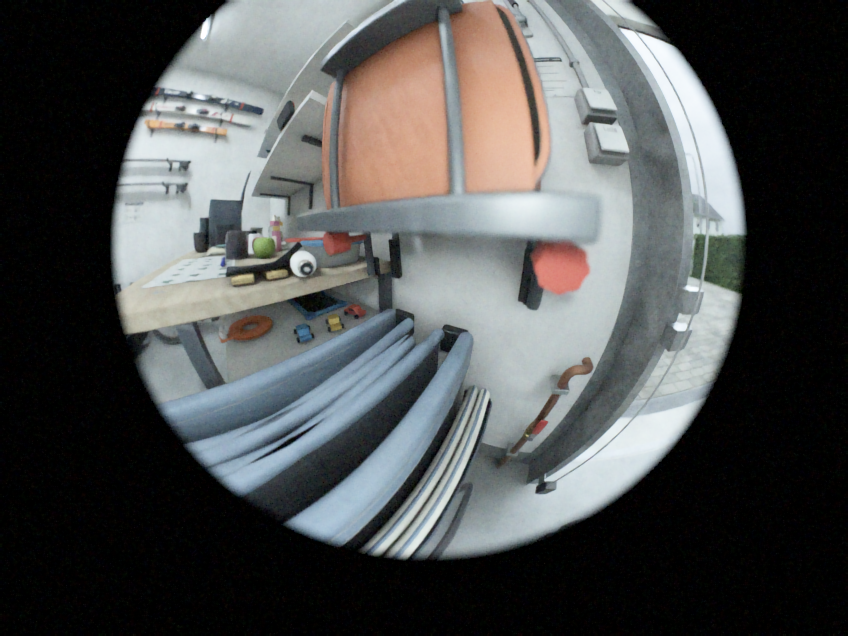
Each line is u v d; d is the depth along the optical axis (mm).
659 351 81
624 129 150
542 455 216
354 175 172
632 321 167
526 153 89
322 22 449
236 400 66
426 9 65
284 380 132
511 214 69
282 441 53
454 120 91
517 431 283
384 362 199
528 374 284
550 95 219
